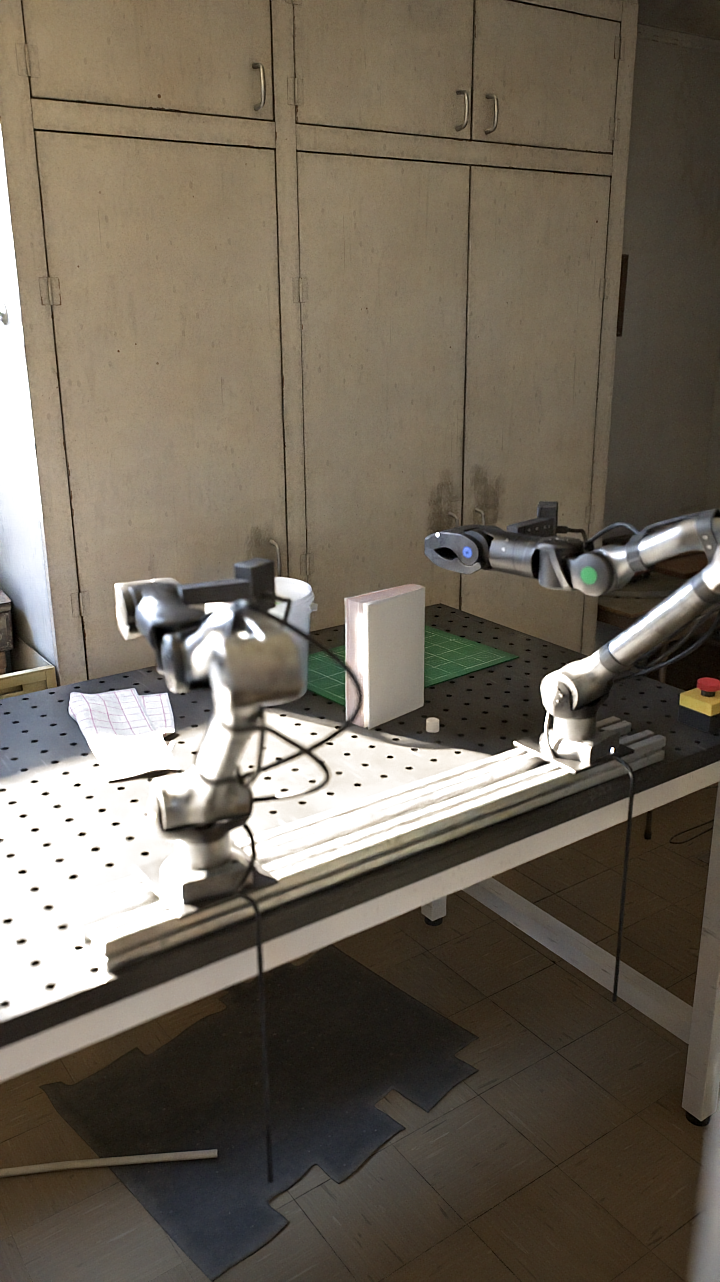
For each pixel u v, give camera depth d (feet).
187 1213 6.216
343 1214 6.209
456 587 9.012
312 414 7.724
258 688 3.013
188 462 7.242
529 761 5.242
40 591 7.083
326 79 7.104
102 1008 3.831
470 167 7.990
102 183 6.423
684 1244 5.992
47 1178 6.483
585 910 9.249
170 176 6.656
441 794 4.933
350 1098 7.095
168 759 5.538
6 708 6.289
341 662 3.421
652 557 4.703
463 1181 6.432
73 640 7.087
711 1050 6.622
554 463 9.315
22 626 7.617
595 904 9.338
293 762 5.523
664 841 10.401
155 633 3.896
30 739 5.843
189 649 3.615
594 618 10.180
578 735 5.196
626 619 10.021
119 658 7.322
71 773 5.419
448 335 8.264
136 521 7.130
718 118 12.273
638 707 6.213
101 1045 7.634
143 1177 6.473
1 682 6.868
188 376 7.078
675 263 12.483
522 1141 6.732
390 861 4.515
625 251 11.953
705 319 13.057
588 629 10.170
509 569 5.242
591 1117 6.923
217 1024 7.828
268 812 4.989
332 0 6.983
